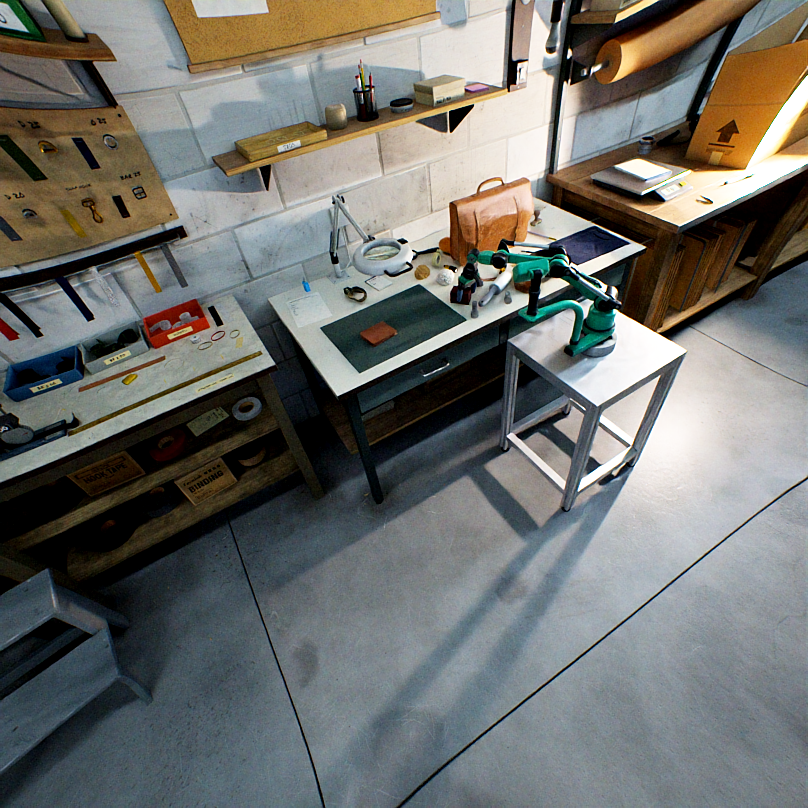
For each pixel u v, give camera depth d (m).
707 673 1.536
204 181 1.592
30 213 1.405
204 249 1.728
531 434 2.307
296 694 1.617
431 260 2.052
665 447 2.170
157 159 1.484
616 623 1.665
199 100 1.451
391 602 1.806
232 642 1.763
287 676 1.660
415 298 1.850
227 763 1.506
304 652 1.712
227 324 1.723
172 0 1.314
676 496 1.989
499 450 2.259
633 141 2.566
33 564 1.585
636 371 1.567
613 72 2.019
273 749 1.513
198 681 1.679
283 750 1.508
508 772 1.410
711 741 1.434
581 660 1.595
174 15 1.326
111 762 1.568
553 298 1.854
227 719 1.586
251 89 1.503
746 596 1.684
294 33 1.466
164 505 1.924
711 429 2.212
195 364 1.573
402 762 1.452
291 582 1.907
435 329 1.694
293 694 1.618
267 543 2.043
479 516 2.021
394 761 1.456
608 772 1.395
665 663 1.562
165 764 1.534
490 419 2.405
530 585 1.794
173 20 1.329
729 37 2.451
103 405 1.475
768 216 2.734
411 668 1.637
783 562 1.757
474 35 1.771
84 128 1.354
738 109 2.089
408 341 1.661
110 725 1.631
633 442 2.011
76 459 1.419
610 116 2.369
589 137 2.380
